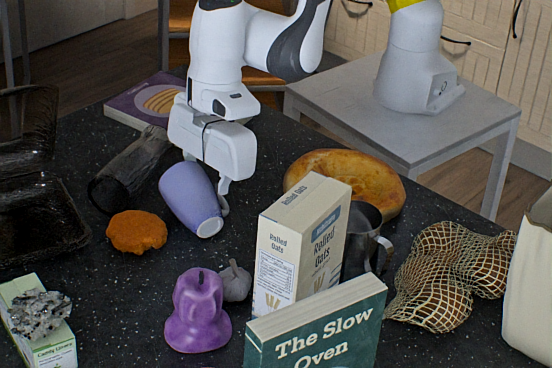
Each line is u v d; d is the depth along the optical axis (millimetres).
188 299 1240
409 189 1669
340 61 3851
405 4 1867
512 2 3115
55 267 1414
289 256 1227
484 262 1394
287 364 1012
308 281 1279
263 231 1234
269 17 1458
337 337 1043
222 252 1478
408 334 1349
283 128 1815
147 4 4330
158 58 3739
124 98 1816
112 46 4017
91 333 1301
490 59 3264
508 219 3147
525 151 3395
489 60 3271
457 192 3263
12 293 1257
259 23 1453
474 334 1359
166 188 1512
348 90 2028
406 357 1309
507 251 1437
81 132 1747
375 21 3552
